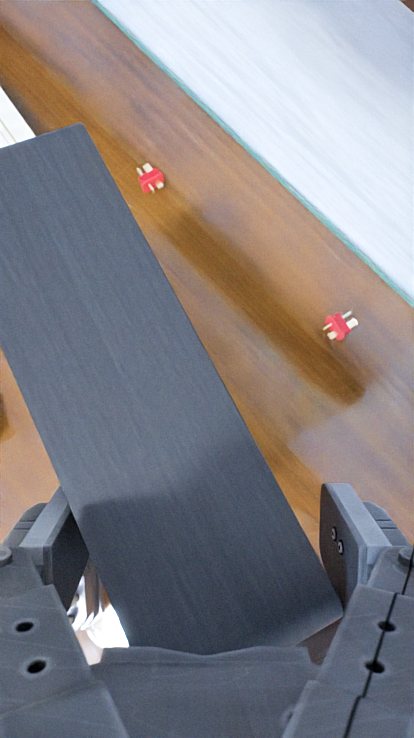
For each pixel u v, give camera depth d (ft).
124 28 1.352
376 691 0.220
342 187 1.099
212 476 0.422
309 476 1.154
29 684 0.225
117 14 1.331
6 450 1.189
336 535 0.437
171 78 1.322
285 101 1.039
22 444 1.190
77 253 0.474
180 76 1.303
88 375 0.440
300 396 1.183
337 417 1.172
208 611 0.392
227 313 1.220
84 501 0.409
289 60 0.943
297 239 1.242
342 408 1.175
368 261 1.230
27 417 1.200
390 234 1.086
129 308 0.462
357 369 1.188
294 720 0.196
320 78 0.914
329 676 0.228
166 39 1.228
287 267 1.232
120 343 0.451
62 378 0.437
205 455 0.427
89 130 1.308
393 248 1.115
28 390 0.432
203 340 1.212
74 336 0.450
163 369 0.447
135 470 0.419
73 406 0.431
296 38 0.890
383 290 1.214
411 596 0.311
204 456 0.427
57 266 0.469
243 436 0.435
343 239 1.239
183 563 0.401
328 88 0.916
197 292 1.231
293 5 0.844
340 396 1.179
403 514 1.134
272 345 1.204
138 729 0.227
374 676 0.228
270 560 0.406
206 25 1.065
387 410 1.170
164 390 0.441
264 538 0.411
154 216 1.266
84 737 0.190
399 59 0.759
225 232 1.252
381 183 0.990
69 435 0.423
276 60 0.972
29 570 0.339
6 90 1.334
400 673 0.230
